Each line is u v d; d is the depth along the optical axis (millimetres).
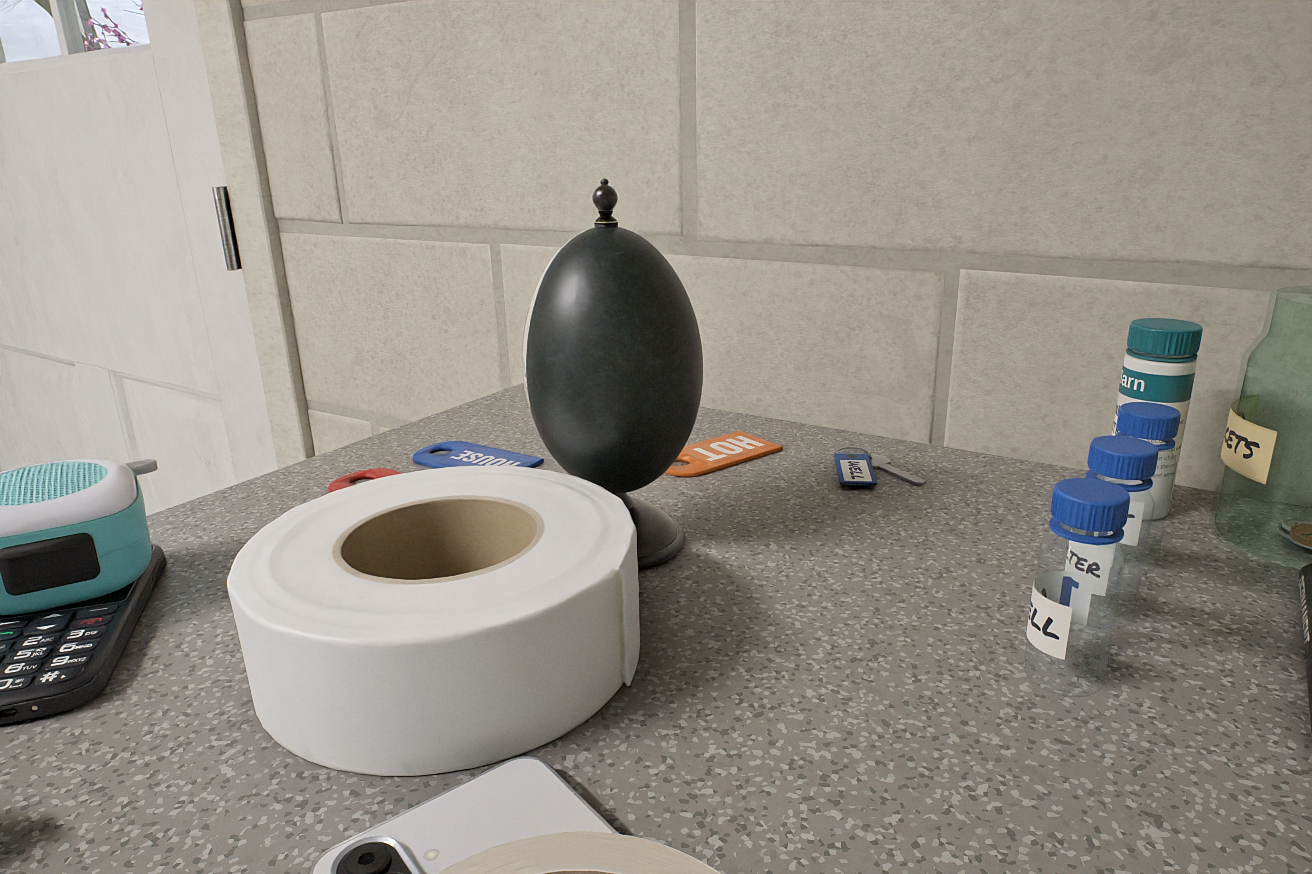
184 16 933
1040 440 573
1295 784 283
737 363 682
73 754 310
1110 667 346
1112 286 524
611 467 411
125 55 1016
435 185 802
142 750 311
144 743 315
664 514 461
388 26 777
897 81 557
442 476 410
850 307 618
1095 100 502
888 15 549
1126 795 280
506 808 270
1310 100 451
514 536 385
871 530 469
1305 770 289
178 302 1107
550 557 329
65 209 1195
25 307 1353
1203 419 519
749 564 435
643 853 233
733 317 672
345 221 887
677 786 288
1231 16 458
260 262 961
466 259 810
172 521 501
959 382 591
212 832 274
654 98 655
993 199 547
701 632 377
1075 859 256
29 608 374
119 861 263
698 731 315
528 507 376
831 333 632
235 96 901
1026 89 519
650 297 389
